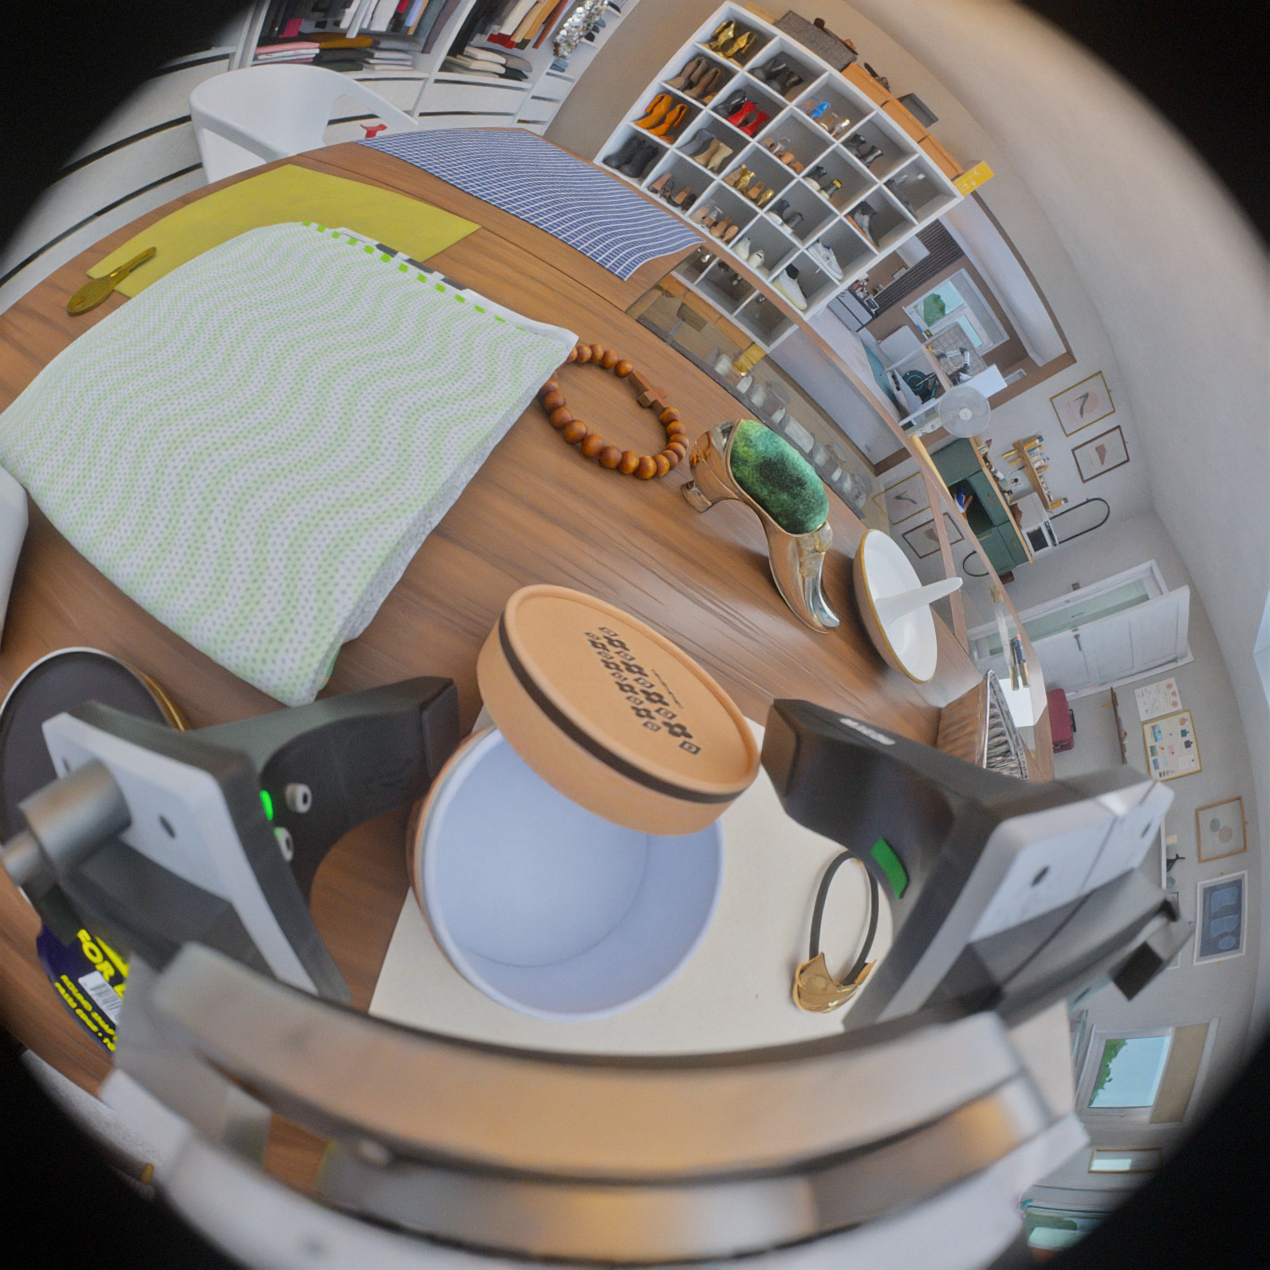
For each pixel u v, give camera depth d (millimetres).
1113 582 2689
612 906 124
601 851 128
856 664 247
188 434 71
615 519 175
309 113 426
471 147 225
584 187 291
